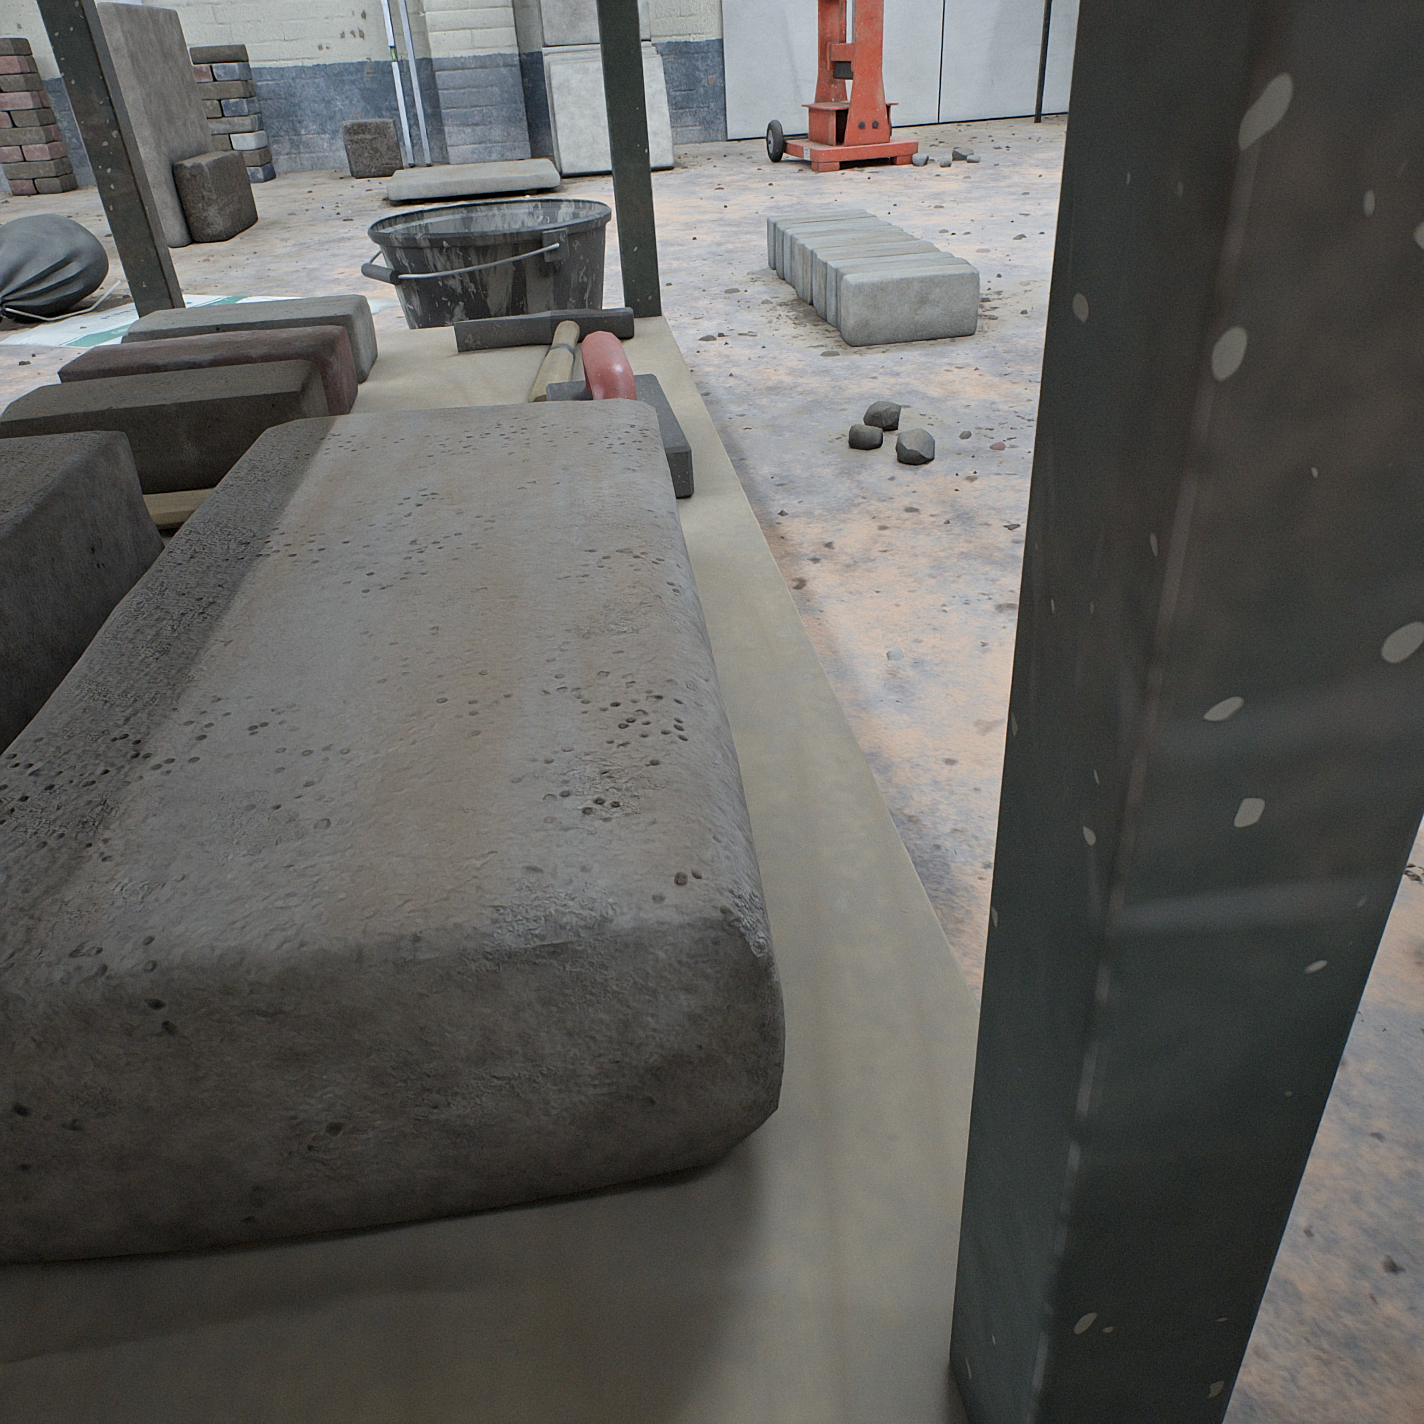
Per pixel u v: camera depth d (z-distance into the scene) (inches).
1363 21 3.59
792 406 60.56
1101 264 4.81
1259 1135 6.53
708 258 102.96
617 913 9.92
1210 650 4.74
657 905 9.97
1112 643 5.11
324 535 17.86
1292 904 5.59
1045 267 89.47
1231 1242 7.06
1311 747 5.09
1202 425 4.25
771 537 44.91
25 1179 10.47
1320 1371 16.51
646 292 48.78
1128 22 4.39
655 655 13.71
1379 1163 19.34
